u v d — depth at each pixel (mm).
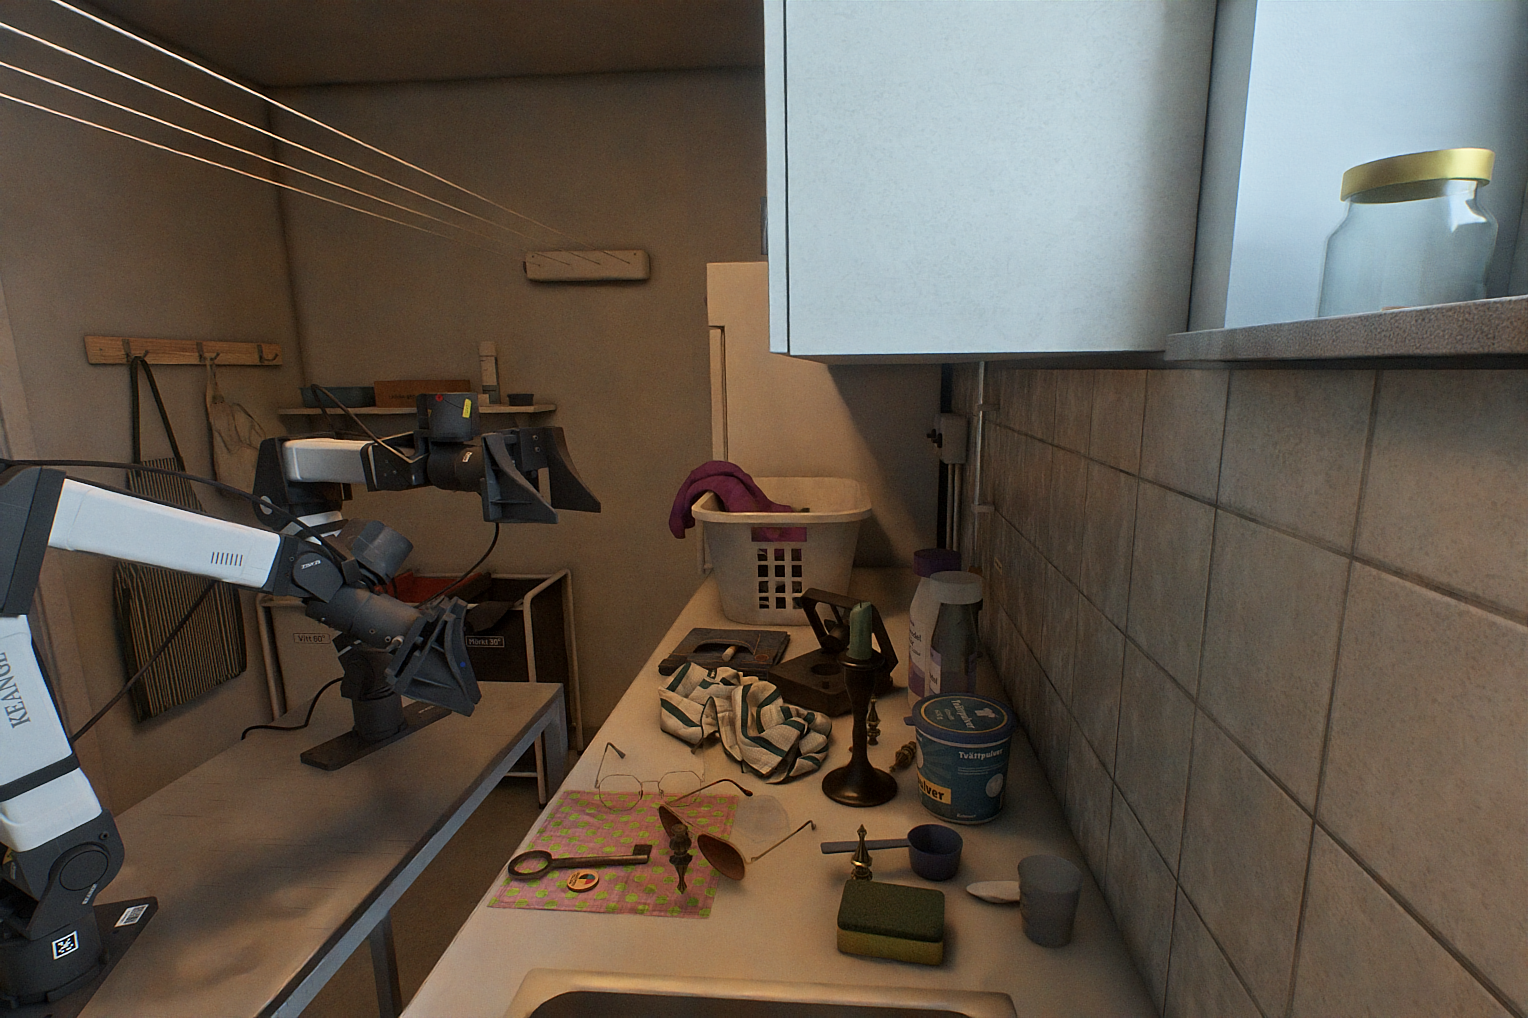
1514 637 298
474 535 2852
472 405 929
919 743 920
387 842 865
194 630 2256
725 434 2061
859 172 599
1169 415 622
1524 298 256
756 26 2163
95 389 2010
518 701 1232
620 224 2585
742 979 676
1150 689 658
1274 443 468
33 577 593
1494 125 507
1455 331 285
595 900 778
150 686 2120
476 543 2858
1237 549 512
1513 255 522
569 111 2525
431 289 2679
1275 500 466
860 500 1695
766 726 1078
